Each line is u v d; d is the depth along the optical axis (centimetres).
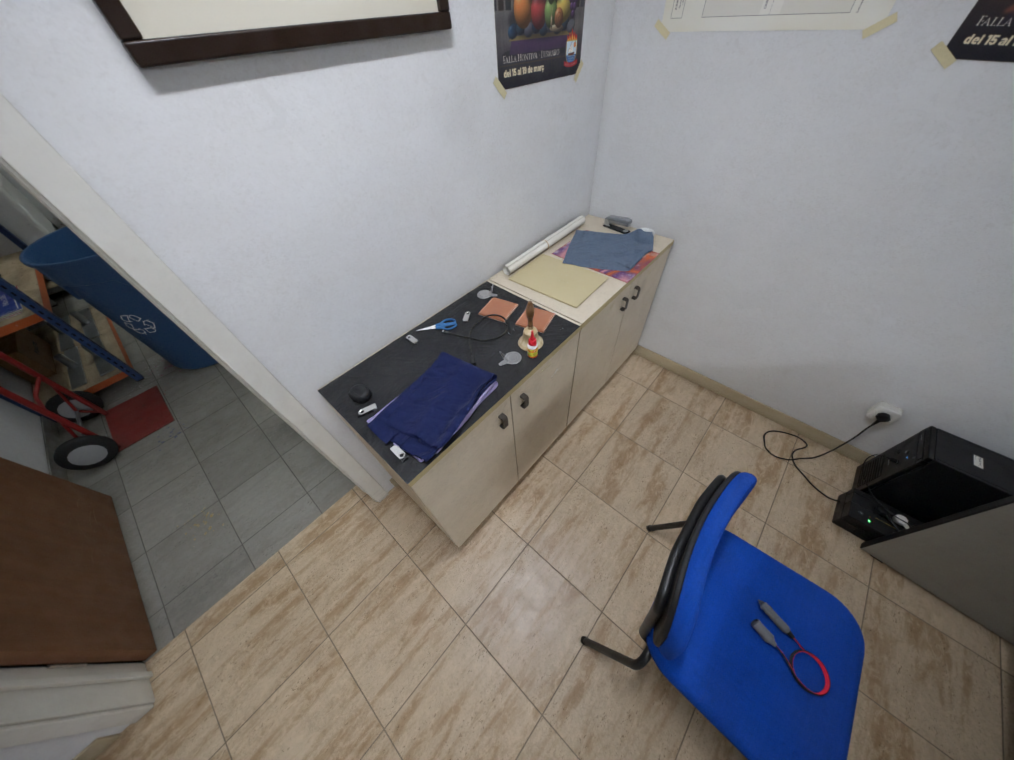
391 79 72.3
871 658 106.8
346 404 91.2
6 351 182.2
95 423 184.1
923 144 86.6
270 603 124.3
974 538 96.8
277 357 83.3
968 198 87.1
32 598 95.8
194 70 51.5
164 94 50.5
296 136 64.9
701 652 76.5
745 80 101.1
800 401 151.3
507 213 120.5
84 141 47.2
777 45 92.8
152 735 102.4
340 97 67.1
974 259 92.6
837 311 121.3
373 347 104.5
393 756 97.5
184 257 61.3
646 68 115.1
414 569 129.8
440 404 86.4
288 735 101.3
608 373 172.8
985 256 91.0
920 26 76.8
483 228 115.2
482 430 92.2
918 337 110.7
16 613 89.9
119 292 163.2
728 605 81.9
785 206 113.0
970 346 103.7
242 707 105.8
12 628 86.7
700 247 139.5
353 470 124.0
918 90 82.2
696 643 77.6
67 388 189.1
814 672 73.0
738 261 133.1
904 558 116.1
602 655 110.5
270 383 84.0
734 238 129.1
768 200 115.1
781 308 133.1
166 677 111.4
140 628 116.7
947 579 109.5
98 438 159.4
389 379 96.6
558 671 108.3
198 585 129.3
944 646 107.8
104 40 44.5
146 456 168.7
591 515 140.2
